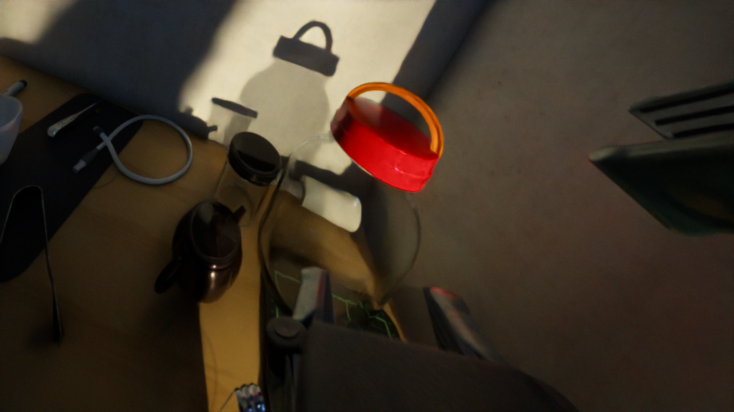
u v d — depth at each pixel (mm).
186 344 254
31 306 246
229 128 514
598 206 218
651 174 86
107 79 540
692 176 79
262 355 263
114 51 522
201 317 275
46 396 205
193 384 233
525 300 241
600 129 232
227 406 191
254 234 374
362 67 441
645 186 88
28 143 396
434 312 96
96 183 373
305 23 442
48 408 201
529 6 325
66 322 244
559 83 271
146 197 376
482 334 83
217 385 236
